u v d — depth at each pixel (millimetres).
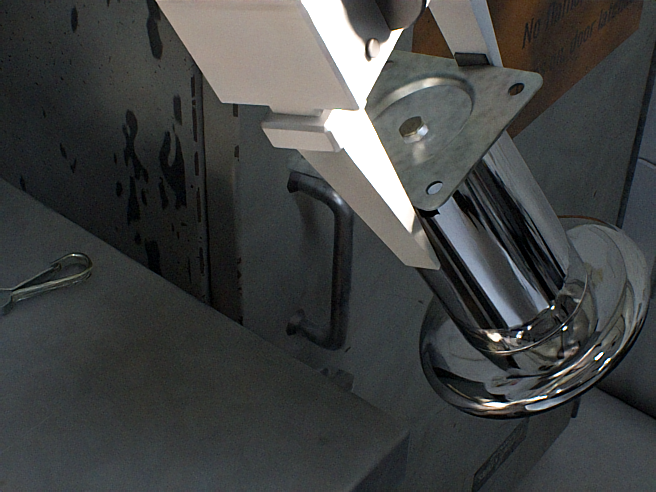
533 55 1044
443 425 1266
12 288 651
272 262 845
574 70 1133
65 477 572
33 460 579
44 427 593
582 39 1117
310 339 897
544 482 1697
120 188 849
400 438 596
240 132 748
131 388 614
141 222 855
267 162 786
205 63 391
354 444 592
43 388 612
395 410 1142
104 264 678
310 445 591
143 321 648
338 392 616
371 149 418
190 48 388
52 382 615
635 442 1751
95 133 834
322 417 604
